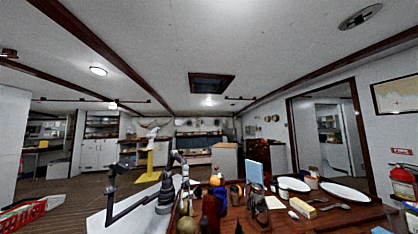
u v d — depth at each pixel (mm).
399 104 952
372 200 629
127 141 2918
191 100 2381
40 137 2840
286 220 507
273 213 549
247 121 3731
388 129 1011
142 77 1360
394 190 932
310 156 2151
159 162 2999
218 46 860
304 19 645
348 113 2369
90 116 2946
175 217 538
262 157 2319
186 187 552
